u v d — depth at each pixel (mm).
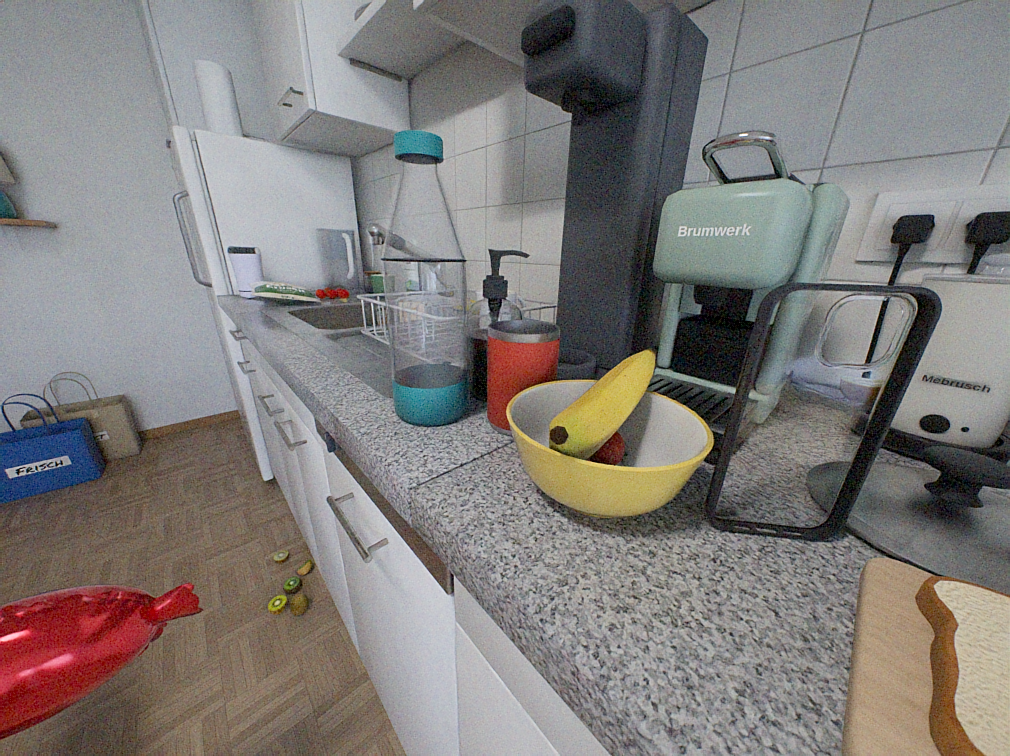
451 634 378
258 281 1245
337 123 1105
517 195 914
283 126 1198
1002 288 280
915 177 435
